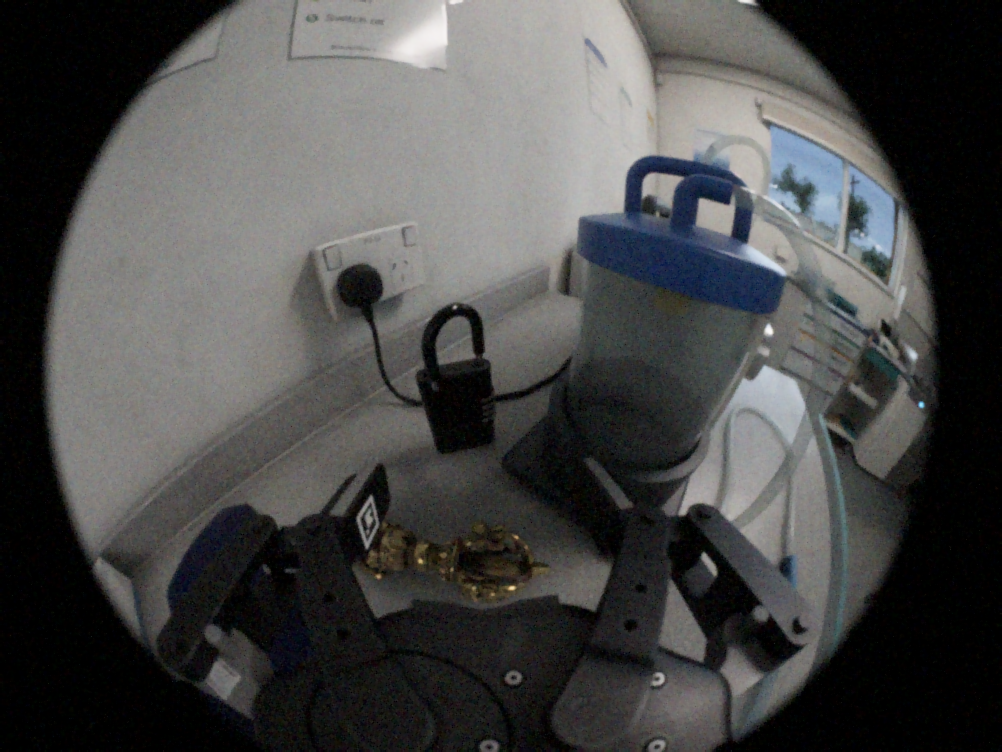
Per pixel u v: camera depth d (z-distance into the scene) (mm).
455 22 140
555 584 135
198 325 132
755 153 769
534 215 458
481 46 191
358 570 141
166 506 98
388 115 185
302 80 97
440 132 241
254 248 155
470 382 193
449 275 358
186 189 76
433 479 212
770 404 237
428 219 293
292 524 162
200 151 68
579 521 173
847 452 658
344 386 269
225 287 145
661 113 1075
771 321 1288
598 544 73
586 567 143
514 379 321
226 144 85
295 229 179
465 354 371
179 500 114
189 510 124
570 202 547
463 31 158
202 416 150
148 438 94
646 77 744
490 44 196
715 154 1008
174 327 111
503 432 253
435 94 205
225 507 156
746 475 170
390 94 170
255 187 130
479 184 328
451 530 174
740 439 206
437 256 328
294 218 174
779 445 183
